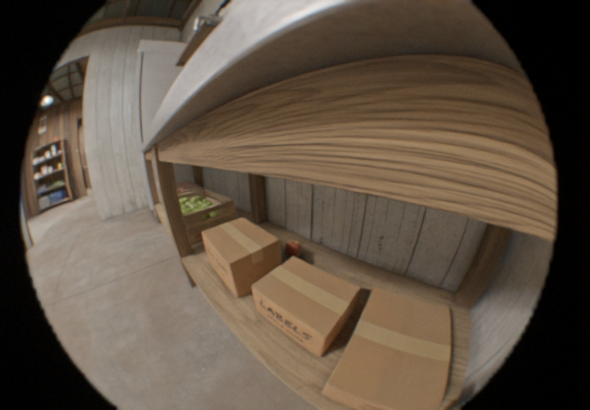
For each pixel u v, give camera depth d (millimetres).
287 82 98
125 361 311
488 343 165
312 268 500
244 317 449
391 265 623
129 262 881
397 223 575
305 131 100
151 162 1318
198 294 735
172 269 888
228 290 551
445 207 59
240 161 156
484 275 306
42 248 629
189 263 676
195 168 1673
